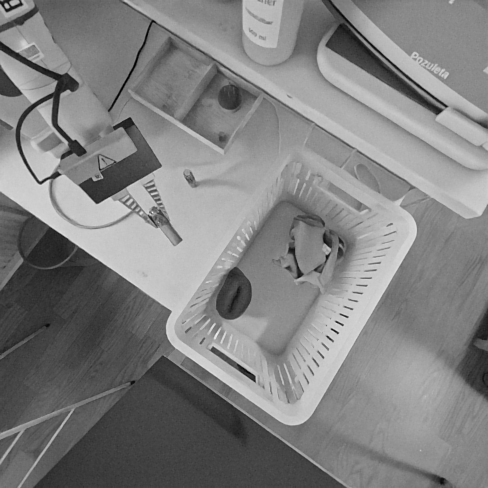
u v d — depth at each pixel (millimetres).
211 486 360
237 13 342
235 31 339
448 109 287
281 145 712
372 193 494
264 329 652
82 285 1401
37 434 1313
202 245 677
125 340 1373
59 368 1351
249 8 271
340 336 483
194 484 346
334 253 582
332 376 455
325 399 1359
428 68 280
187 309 487
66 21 742
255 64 334
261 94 638
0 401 1328
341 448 1334
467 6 238
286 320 656
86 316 1383
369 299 473
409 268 1446
